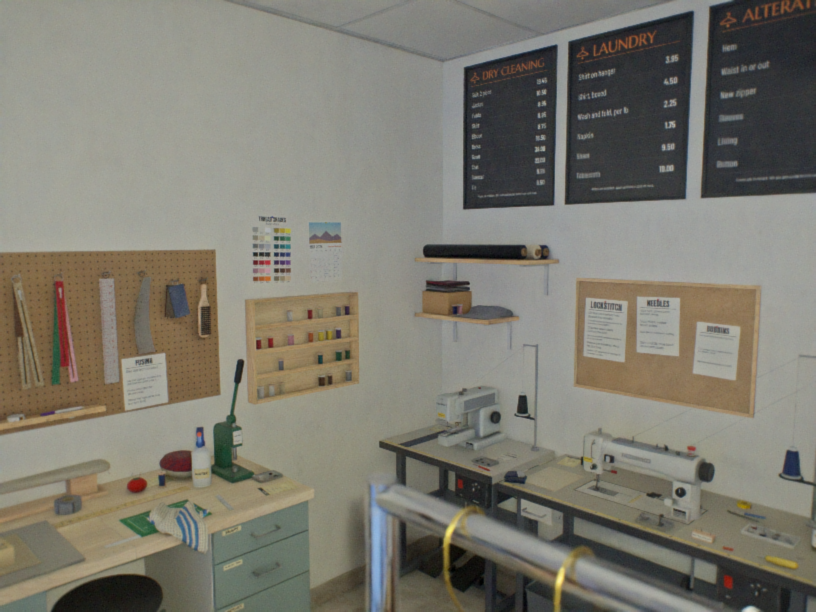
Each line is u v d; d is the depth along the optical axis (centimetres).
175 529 203.7
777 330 252.8
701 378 273.4
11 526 210.7
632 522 244.7
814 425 246.4
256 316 289.5
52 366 227.2
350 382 323.7
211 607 220.9
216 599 218.7
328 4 274.1
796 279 246.7
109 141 241.0
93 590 224.5
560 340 322.6
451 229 367.4
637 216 289.3
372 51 325.9
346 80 315.8
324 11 282.5
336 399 326.8
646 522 244.3
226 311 280.1
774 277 252.0
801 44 238.9
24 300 219.2
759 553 220.2
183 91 259.3
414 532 375.2
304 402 312.9
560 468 302.7
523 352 339.0
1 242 219.2
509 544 44.8
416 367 365.8
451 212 366.4
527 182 328.1
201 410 275.4
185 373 266.5
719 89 260.2
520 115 327.9
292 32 292.5
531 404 338.0
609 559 300.7
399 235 348.7
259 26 280.7
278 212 294.6
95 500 231.6
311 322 304.1
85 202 236.8
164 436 264.8
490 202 345.6
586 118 302.3
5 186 218.7
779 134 246.3
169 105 255.8
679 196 273.8
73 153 232.7
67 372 234.7
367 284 335.4
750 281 258.3
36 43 221.9
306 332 309.4
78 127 233.2
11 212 220.6
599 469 272.0
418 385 368.1
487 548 45.9
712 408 270.8
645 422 294.3
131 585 227.7
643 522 241.8
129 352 249.8
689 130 270.3
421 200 358.4
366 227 332.0
